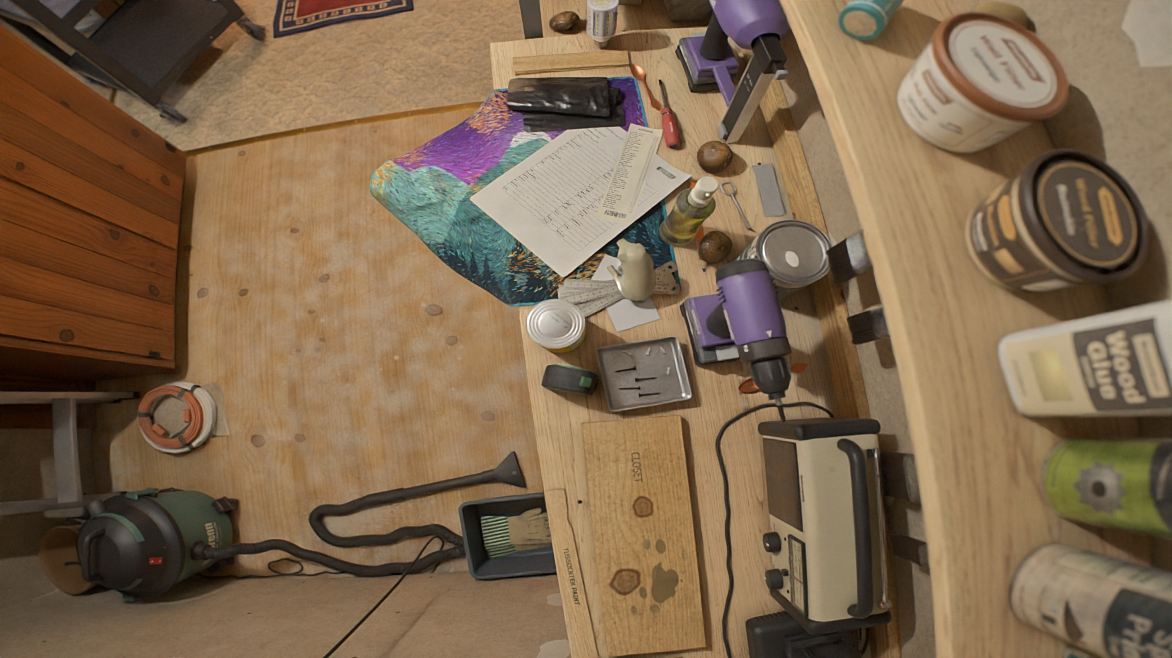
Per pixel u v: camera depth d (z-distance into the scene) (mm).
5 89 930
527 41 909
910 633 641
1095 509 262
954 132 322
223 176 1806
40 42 1559
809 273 703
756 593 739
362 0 1951
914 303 328
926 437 314
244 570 1552
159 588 1212
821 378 799
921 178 345
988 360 322
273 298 1720
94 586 1382
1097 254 262
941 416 315
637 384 794
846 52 365
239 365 1677
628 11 1016
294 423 1644
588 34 913
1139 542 297
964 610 292
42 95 1048
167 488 1525
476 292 1725
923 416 316
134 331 1394
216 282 1730
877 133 351
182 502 1383
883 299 344
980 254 321
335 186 1795
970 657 285
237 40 1930
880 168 346
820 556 595
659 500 747
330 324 1704
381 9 1935
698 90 880
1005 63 286
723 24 655
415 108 1853
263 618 1168
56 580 1275
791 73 781
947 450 311
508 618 1132
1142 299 303
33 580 1228
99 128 1268
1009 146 352
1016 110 276
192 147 1832
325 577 1553
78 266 1197
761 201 851
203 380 1667
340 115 1850
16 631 937
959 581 295
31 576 1226
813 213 780
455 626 1101
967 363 321
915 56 366
